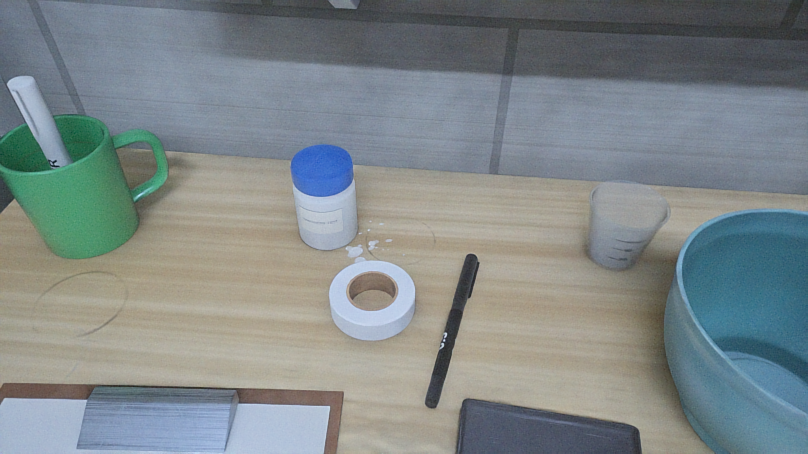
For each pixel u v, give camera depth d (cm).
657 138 52.6
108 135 45.6
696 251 36.6
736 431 30.7
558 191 55.2
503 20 46.8
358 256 48.8
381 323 41.3
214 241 50.0
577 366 41.2
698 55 47.2
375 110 53.6
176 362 41.2
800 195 55.0
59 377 40.3
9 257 48.4
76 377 40.3
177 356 41.5
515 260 48.6
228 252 49.0
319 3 47.4
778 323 40.5
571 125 52.6
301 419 37.7
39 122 42.8
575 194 54.9
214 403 37.0
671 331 33.7
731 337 41.1
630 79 49.1
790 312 40.1
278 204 53.5
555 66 48.9
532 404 39.0
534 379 40.4
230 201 53.8
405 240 50.2
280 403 38.5
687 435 37.6
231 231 50.9
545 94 50.8
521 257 48.9
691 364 31.8
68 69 54.2
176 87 54.2
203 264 48.0
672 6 44.8
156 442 36.3
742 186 55.2
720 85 48.7
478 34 47.8
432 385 38.9
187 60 52.2
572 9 45.7
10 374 40.5
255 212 52.7
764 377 38.9
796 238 37.9
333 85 52.3
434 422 38.0
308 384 39.9
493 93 51.2
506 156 55.5
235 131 56.9
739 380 28.6
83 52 52.8
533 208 53.4
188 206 53.2
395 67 50.5
